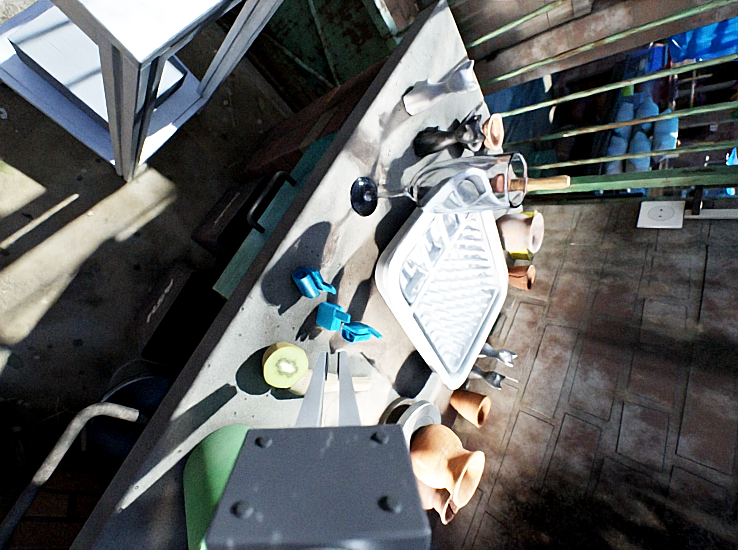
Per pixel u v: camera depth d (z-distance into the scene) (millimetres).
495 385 596
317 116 725
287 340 367
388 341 502
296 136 744
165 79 710
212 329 343
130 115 347
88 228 835
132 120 358
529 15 536
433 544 634
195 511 235
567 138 3336
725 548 392
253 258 414
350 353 444
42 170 754
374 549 104
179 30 242
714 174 593
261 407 355
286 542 102
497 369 748
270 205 499
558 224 848
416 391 584
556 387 646
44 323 798
